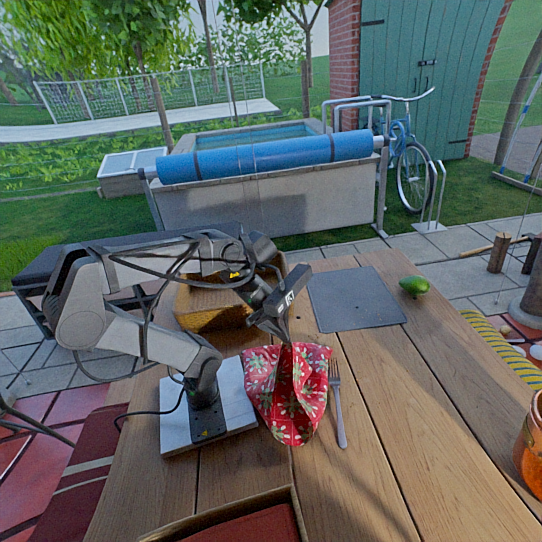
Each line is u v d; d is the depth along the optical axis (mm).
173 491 578
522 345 1717
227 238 573
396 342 821
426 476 558
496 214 3019
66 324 425
